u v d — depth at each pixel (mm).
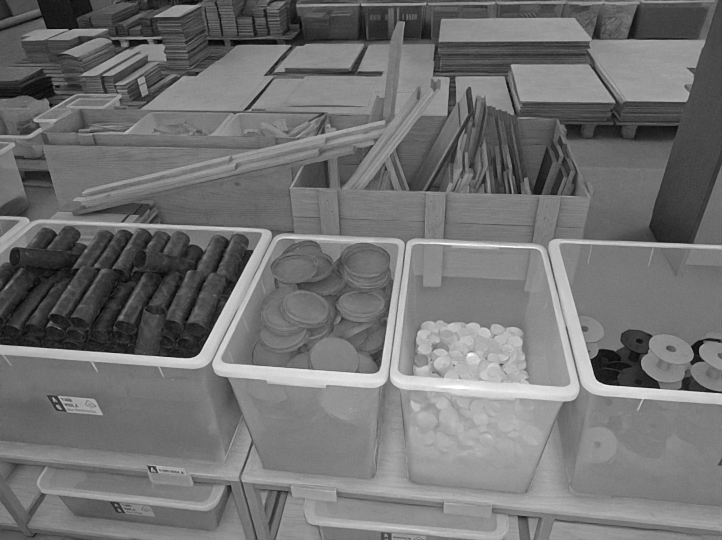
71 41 6169
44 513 1826
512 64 5082
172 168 3283
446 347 1589
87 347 1480
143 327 1325
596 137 4357
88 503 1744
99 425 1449
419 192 2548
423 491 1419
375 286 1429
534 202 2500
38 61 6301
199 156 3226
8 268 1541
